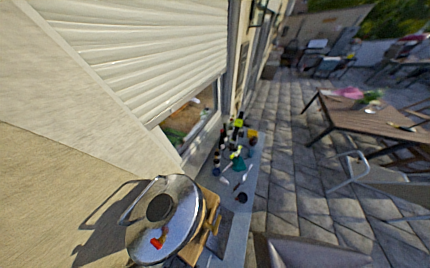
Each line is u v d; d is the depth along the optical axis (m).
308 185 1.656
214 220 0.716
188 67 0.571
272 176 1.751
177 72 0.513
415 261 1.207
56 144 0.215
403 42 4.156
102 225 0.347
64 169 0.235
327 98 2.116
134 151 0.356
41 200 0.226
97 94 0.239
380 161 1.946
